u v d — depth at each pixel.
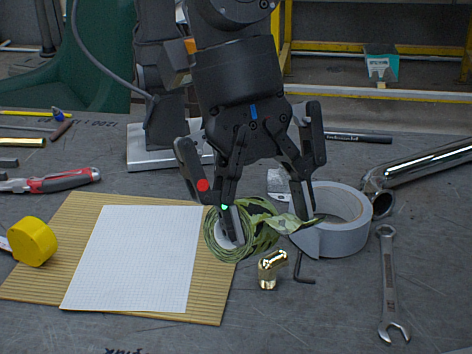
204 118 0.476
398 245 0.752
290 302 0.670
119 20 1.739
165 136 0.937
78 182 0.881
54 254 0.746
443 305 0.660
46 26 3.536
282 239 0.769
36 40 3.966
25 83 2.180
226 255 0.515
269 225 0.516
